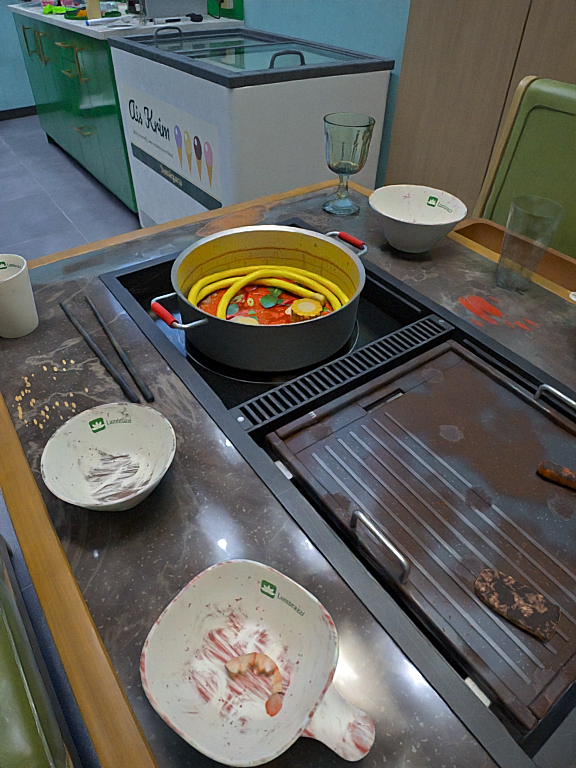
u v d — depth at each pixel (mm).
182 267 701
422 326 664
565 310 698
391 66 1583
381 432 538
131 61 1763
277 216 900
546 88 1134
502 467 505
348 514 451
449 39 1397
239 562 356
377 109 1655
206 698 321
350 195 982
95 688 333
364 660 353
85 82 2276
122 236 830
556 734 315
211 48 1683
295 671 333
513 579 408
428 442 528
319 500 467
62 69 2503
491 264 790
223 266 788
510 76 1298
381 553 423
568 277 1167
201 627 348
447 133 1535
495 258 805
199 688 326
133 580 393
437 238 775
